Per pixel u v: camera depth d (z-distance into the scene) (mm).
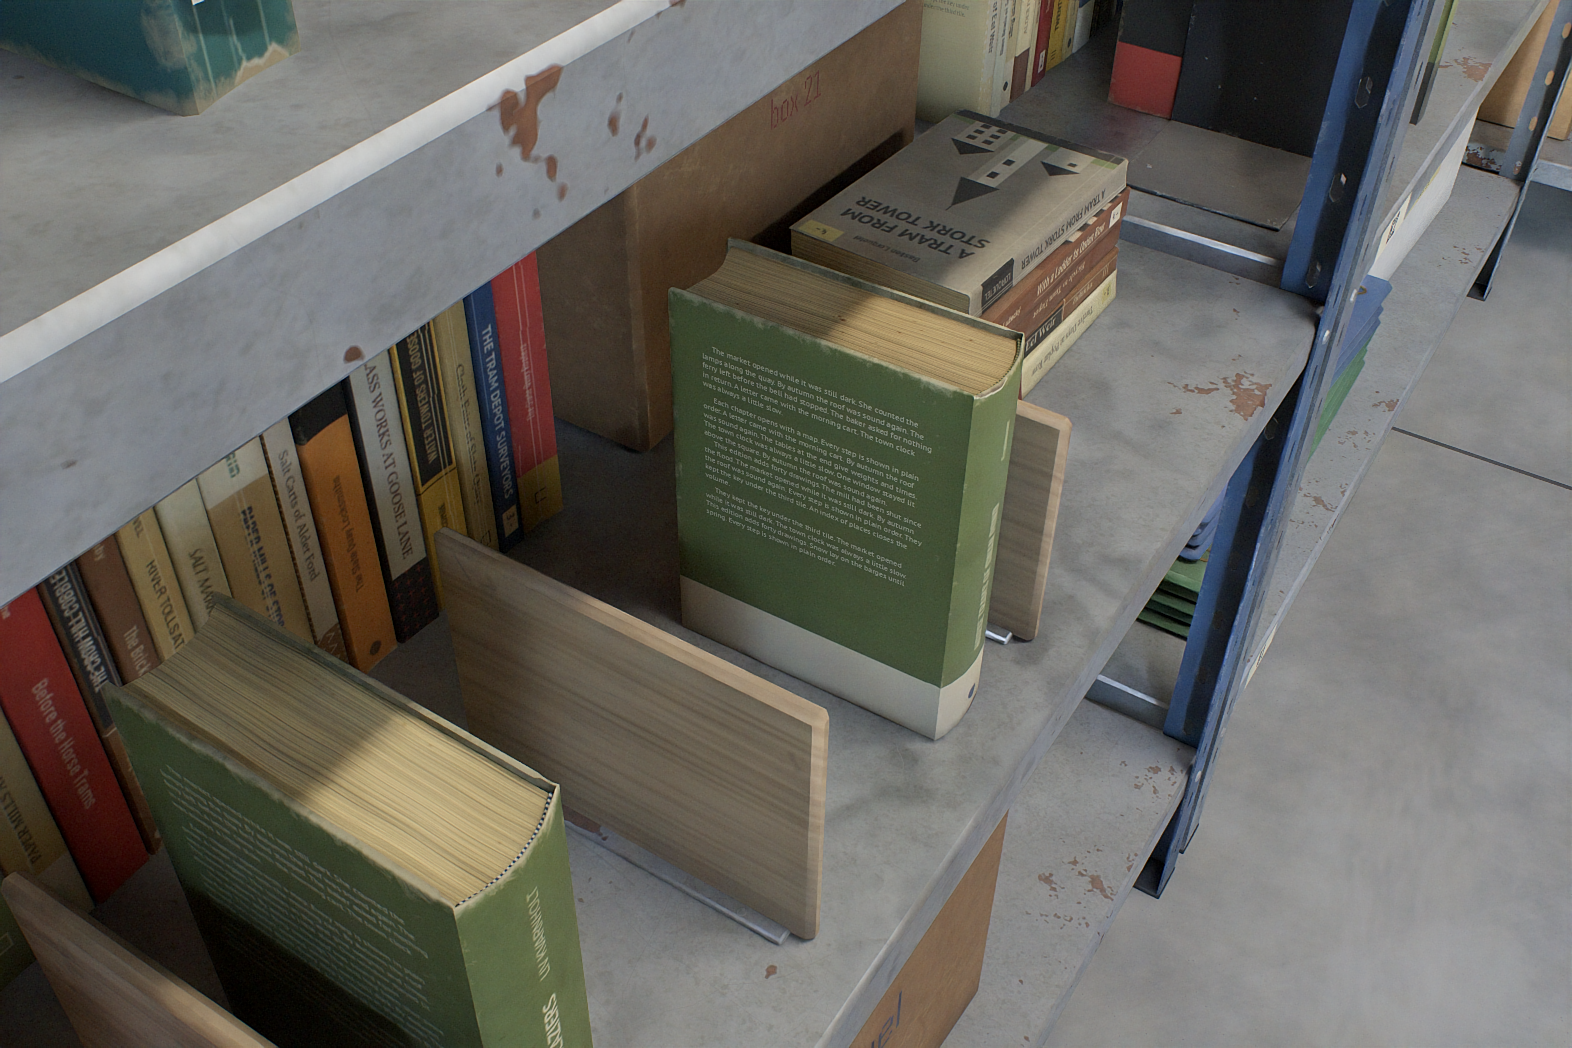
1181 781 1204
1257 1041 1211
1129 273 976
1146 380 888
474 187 223
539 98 228
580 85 235
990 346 585
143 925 601
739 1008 578
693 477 664
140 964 440
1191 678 1195
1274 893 1317
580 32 234
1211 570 1125
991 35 1074
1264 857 1345
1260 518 1076
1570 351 1945
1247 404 872
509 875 389
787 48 284
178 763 433
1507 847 1358
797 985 586
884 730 683
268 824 419
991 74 1099
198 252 186
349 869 403
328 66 222
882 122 930
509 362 713
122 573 555
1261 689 1497
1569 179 1988
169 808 459
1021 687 704
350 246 206
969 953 989
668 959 593
